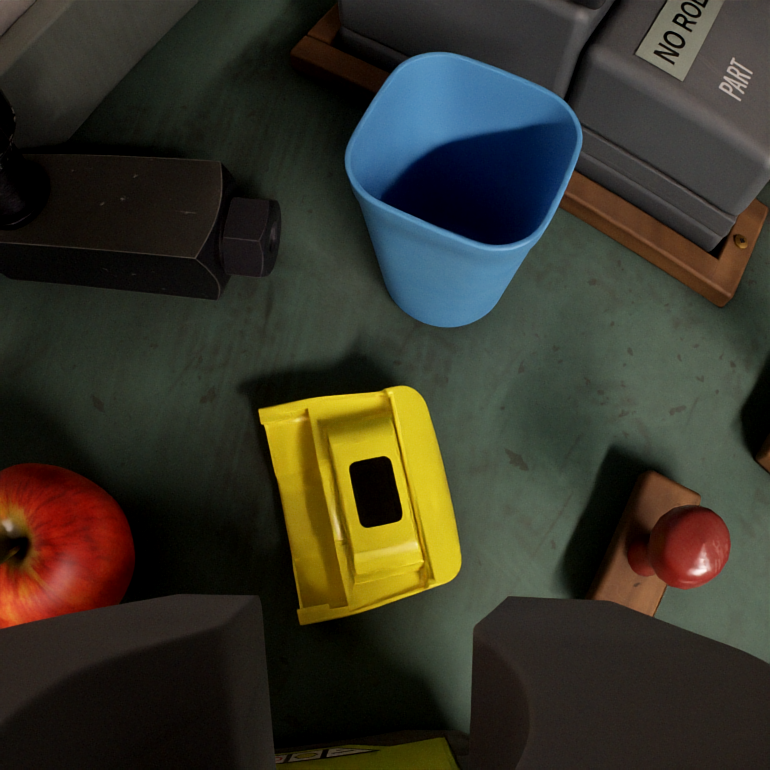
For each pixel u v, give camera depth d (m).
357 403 0.285
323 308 0.315
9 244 0.282
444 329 0.312
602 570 0.271
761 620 0.277
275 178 0.332
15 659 0.058
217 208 0.282
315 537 0.284
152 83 0.349
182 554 0.290
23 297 0.320
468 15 0.269
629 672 0.057
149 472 0.299
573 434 0.299
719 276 0.301
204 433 0.303
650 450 0.297
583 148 0.303
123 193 0.285
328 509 0.271
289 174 0.332
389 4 0.289
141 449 0.301
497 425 0.301
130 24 0.327
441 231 0.214
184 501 0.296
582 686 0.054
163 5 0.339
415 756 0.218
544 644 0.068
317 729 0.272
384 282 0.318
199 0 0.363
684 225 0.304
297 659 0.279
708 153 0.256
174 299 0.318
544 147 0.247
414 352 0.309
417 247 0.234
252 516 0.294
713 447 0.296
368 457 0.269
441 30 0.287
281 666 0.278
